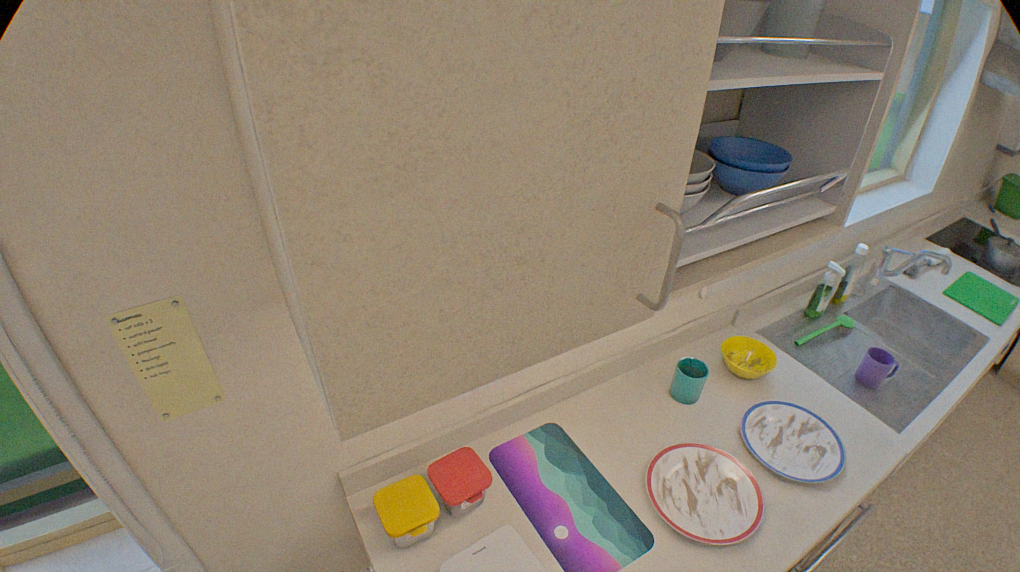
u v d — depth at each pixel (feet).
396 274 1.441
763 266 4.852
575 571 3.034
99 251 1.894
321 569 3.823
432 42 1.145
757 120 3.271
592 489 3.512
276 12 0.946
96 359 2.103
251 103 1.026
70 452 2.183
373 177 1.250
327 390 1.534
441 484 3.188
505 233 1.572
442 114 1.256
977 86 5.909
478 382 1.892
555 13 1.262
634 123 1.608
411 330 1.582
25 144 1.549
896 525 6.363
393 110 1.186
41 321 1.886
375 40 1.078
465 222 1.470
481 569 2.979
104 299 1.998
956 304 5.675
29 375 1.906
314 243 1.261
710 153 3.095
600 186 1.679
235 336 2.432
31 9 1.323
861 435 3.930
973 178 7.816
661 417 4.076
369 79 1.118
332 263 1.317
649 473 3.568
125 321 2.091
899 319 5.944
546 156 1.496
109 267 1.947
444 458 3.349
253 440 2.823
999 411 8.061
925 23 29.870
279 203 1.160
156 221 1.964
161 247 2.028
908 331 5.874
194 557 3.001
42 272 1.801
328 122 1.122
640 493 3.499
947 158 6.331
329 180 1.195
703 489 3.513
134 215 1.904
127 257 1.969
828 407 4.187
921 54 6.122
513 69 1.289
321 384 1.592
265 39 0.962
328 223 1.252
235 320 2.388
